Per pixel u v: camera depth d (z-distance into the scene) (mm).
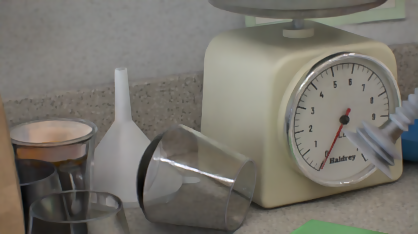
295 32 1180
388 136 751
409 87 1442
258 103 1132
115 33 1295
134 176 1172
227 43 1198
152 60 1321
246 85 1150
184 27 1328
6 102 1236
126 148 1181
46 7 1256
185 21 1326
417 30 1458
